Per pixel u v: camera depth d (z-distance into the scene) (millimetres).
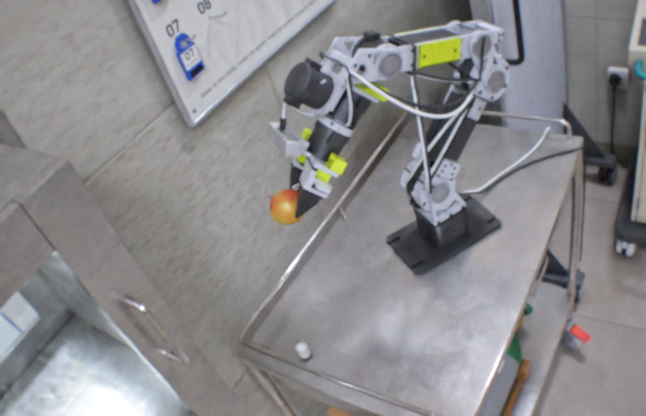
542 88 1775
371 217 1243
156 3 814
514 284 999
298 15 1119
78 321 1070
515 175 1214
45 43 699
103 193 828
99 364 967
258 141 1109
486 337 933
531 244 1057
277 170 1175
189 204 984
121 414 868
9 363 971
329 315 1069
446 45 866
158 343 692
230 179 1061
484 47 895
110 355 977
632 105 2099
